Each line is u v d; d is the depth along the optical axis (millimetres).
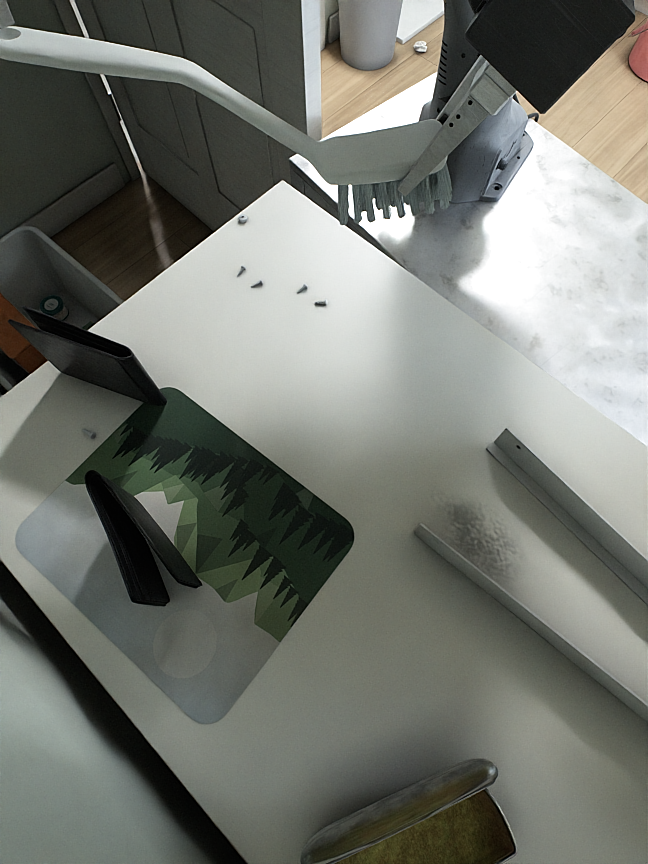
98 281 1374
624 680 427
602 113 1957
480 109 295
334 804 394
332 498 483
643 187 1819
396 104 906
